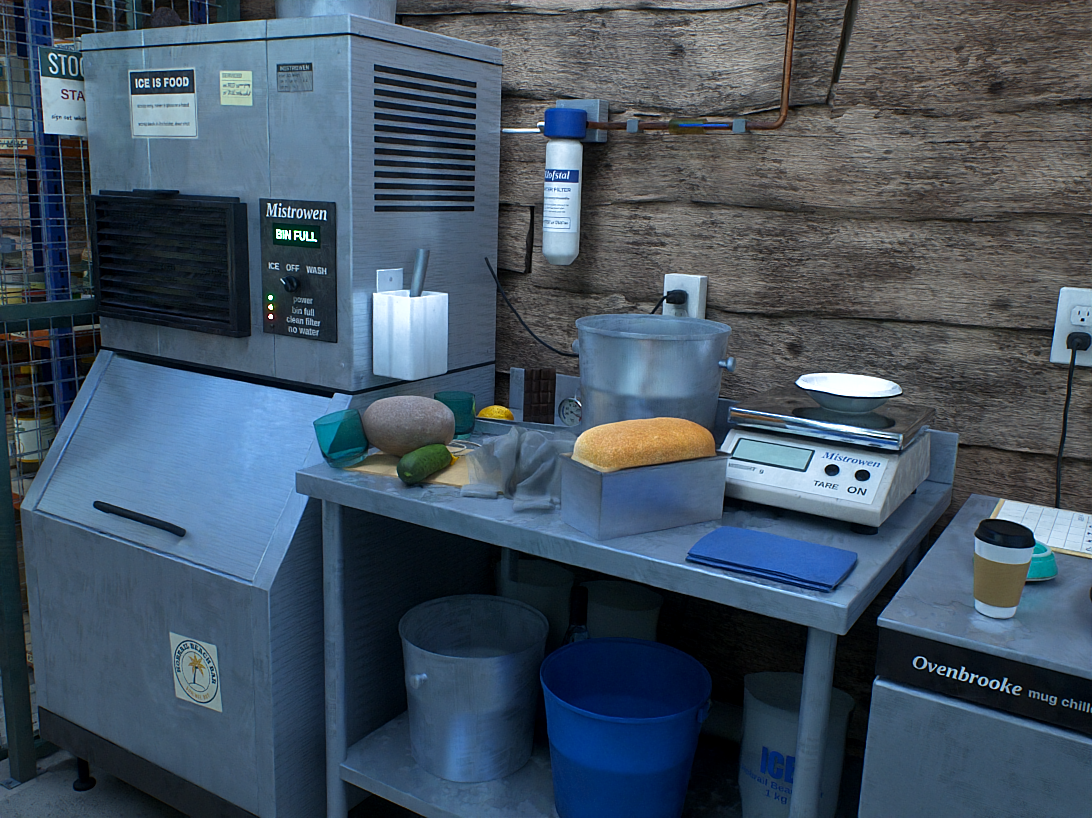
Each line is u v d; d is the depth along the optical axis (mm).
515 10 2092
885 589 1882
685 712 1548
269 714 1761
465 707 1716
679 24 1911
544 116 1959
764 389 1939
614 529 1401
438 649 1932
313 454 1791
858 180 1778
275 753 1778
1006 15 1617
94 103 2059
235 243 1861
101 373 2153
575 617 1827
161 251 2026
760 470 1532
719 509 1502
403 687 2073
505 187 2177
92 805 2180
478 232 2061
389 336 1800
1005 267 1675
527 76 2101
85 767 2233
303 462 1800
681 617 2142
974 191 1678
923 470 1647
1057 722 1092
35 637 2139
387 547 1960
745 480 1524
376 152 1769
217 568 1783
